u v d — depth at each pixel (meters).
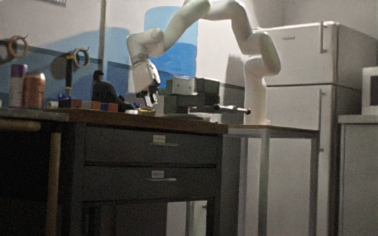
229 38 3.734
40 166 1.964
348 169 3.230
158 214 2.783
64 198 1.842
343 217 3.228
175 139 2.181
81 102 1.946
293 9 4.174
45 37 2.687
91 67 2.888
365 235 3.145
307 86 3.387
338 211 3.341
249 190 3.574
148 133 2.075
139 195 2.040
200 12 2.540
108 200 1.967
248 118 2.698
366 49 3.634
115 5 3.009
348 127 3.247
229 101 3.729
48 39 2.699
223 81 3.684
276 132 2.496
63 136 1.903
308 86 3.383
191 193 2.247
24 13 2.604
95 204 1.905
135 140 2.027
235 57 3.780
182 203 2.835
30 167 1.996
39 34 2.662
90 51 2.884
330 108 3.290
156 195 2.103
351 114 3.473
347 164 3.235
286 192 3.419
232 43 3.757
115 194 1.956
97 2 2.919
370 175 3.152
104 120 1.902
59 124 1.786
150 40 2.445
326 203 3.262
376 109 3.296
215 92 2.228
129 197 2.004
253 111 2.690
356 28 3.875
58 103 1.980
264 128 2.454
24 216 2.597
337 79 3.346
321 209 3.278
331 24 3.320
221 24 3.672
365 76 3.349
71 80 2.591
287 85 3.501
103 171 1.918
